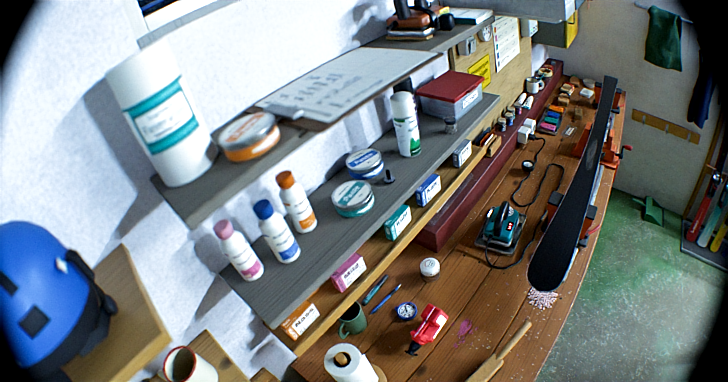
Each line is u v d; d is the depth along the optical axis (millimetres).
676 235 1642
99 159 420
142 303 367
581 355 1389
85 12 315
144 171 490
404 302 1016
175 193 432
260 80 600
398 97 720
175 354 552
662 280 1473
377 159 775
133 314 355
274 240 596
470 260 1087
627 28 1394
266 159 439
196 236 605
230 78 554
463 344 873
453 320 941
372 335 968
